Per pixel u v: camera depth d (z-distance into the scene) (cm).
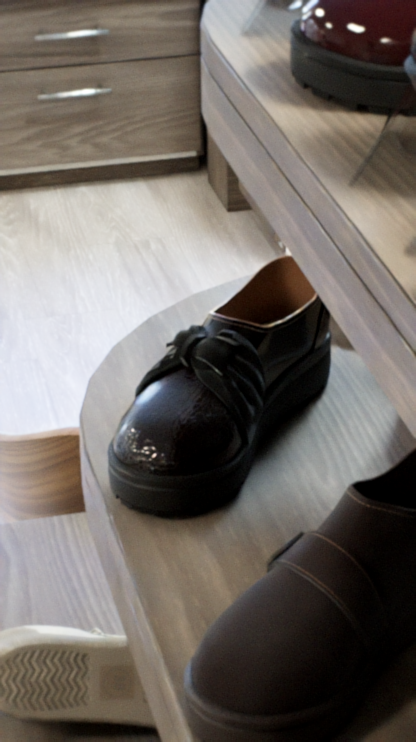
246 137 111.8
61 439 192.3
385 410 141.0
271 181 107.2
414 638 115.8
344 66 105.6
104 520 130.1
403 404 88.0
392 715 109.2
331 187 97.0
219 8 124.2
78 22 414.3
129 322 375.6
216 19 122.1
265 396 136.1
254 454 134.4
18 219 421.5
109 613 172.7
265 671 103.7
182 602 119.4
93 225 418.2
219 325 133.2
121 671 153.6
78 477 195.6
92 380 145.6
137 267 398.5
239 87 112.0
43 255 404.3
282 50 116.5
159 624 117.3
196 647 115.2
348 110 107.0
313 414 140.6
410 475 119.4
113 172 440.7
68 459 194.1
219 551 124.5
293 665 104.3
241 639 105.5
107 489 131.4
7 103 419.2
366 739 107.3
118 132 428.9
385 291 88.6
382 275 88.8
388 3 104.8
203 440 126.9
